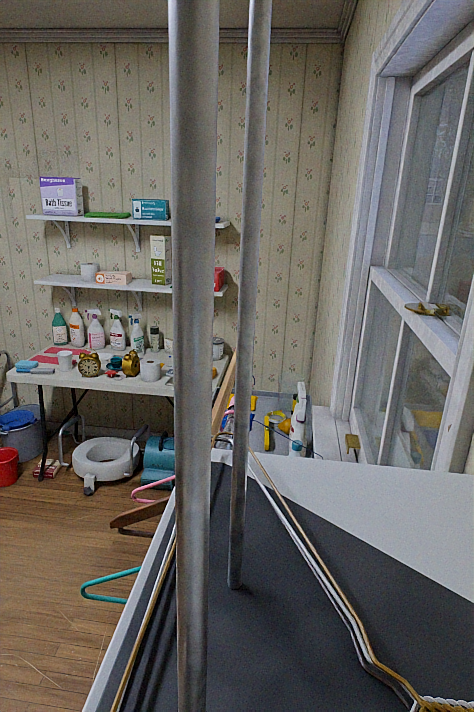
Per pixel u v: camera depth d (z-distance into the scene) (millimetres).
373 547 283
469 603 246
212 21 68
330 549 280
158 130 2563
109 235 2808
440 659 216
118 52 2455
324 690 201
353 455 1273
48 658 1776
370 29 1364
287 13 2092
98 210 2764
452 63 824
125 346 2947
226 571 261
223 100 2468
